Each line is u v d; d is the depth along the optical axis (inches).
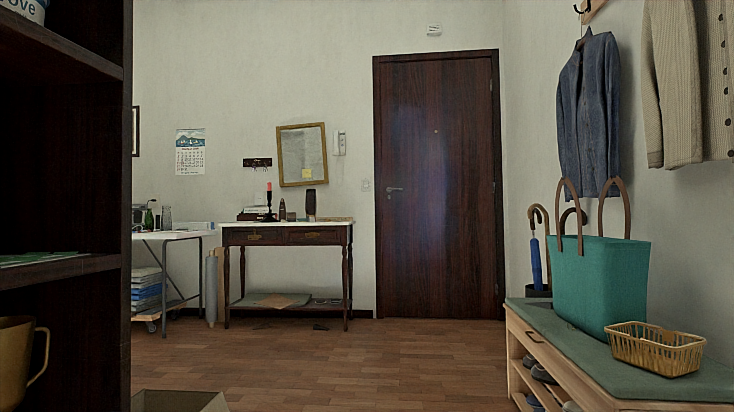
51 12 23.35
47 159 23.05
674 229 44.85
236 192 124.60
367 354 88.02
